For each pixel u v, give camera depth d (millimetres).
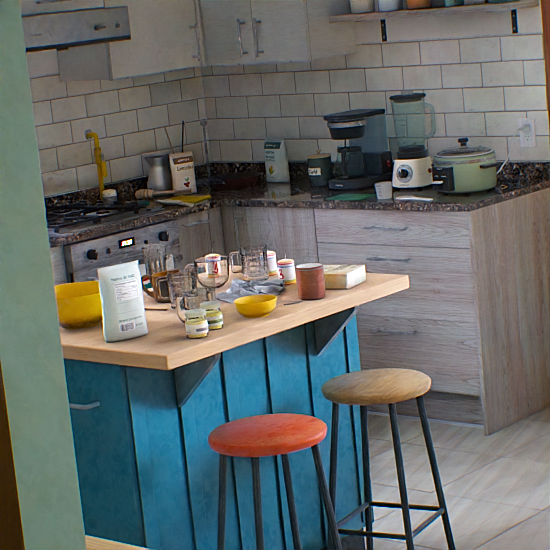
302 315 4539
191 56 7218
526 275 6478
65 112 7127
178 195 7223
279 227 6838
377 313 6585
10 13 2438
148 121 7510
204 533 4559
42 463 2524
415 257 6405
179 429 4476
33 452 2510
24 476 2498
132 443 4343
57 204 7081
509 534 5223
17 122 2457
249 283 4922
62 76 7068
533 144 6628
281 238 6843
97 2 6783
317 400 4909
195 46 7235
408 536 4629
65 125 7132
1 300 2449
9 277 2459
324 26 6950
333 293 4732
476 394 6343
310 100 7361
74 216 6595
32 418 2505
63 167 7132
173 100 7628
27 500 2505
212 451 4580
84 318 4536
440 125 6925
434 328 6413
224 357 4589
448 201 6265
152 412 4394
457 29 6774
